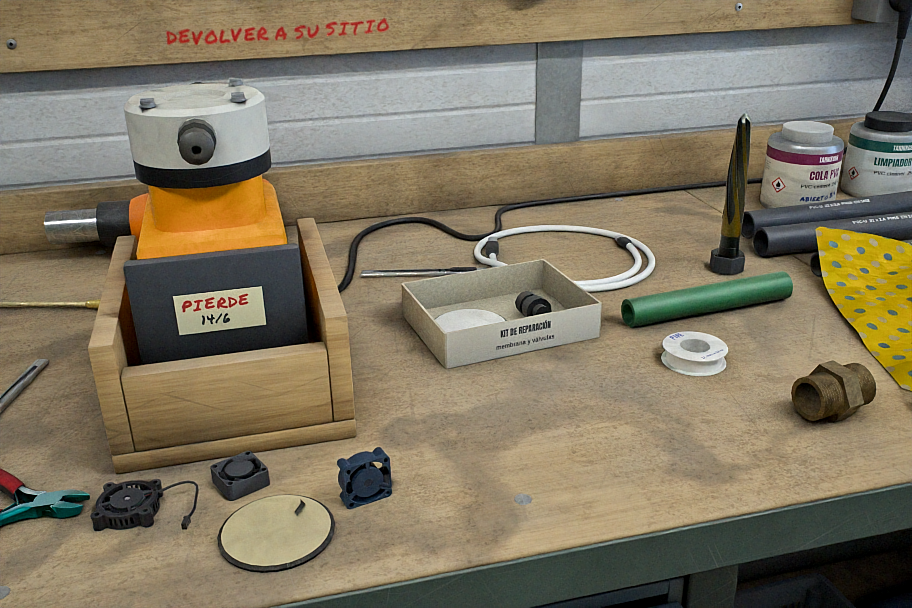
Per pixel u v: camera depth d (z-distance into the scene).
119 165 1.014
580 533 0.547
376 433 0.652
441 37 1.025
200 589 0.508
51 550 0.540
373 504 0.576
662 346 0.770
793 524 0.577
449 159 1.085
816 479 0.593
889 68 1.222
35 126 0.974
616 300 0.859
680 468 0.607
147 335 0.609
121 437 0.599
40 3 0.907
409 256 0.973
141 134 0.598
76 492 0.578
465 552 0.532
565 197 1.131
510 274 0.860
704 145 1.168
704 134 1.163
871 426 0.650
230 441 0.622
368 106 1.059
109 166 1.011
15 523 0.564
